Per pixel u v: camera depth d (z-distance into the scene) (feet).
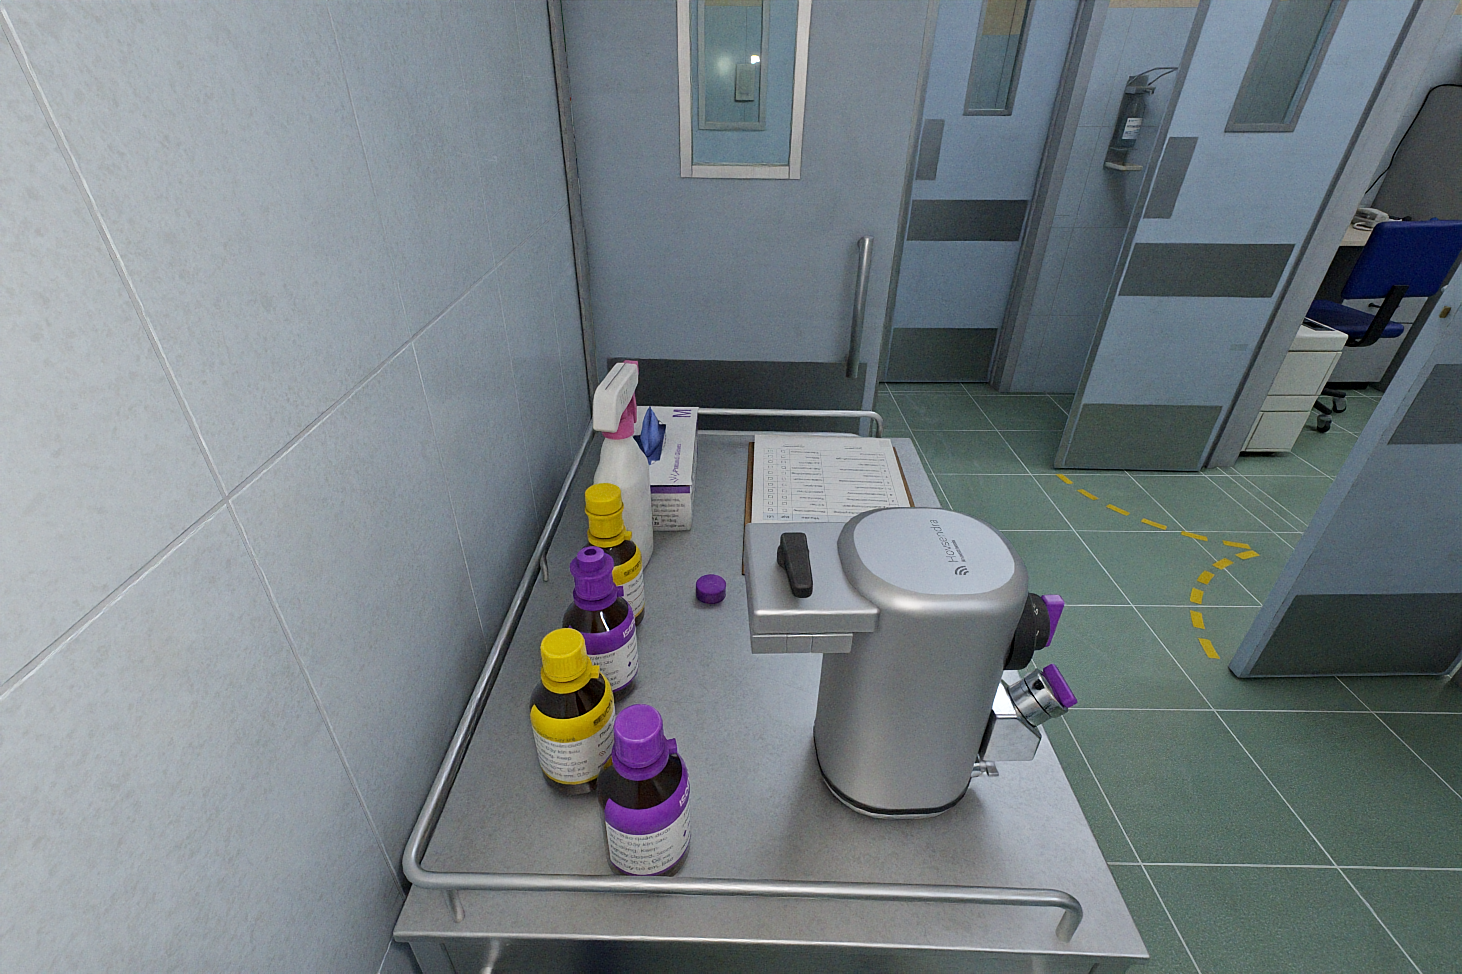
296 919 1.396
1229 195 7.408
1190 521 8.204
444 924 1.524
